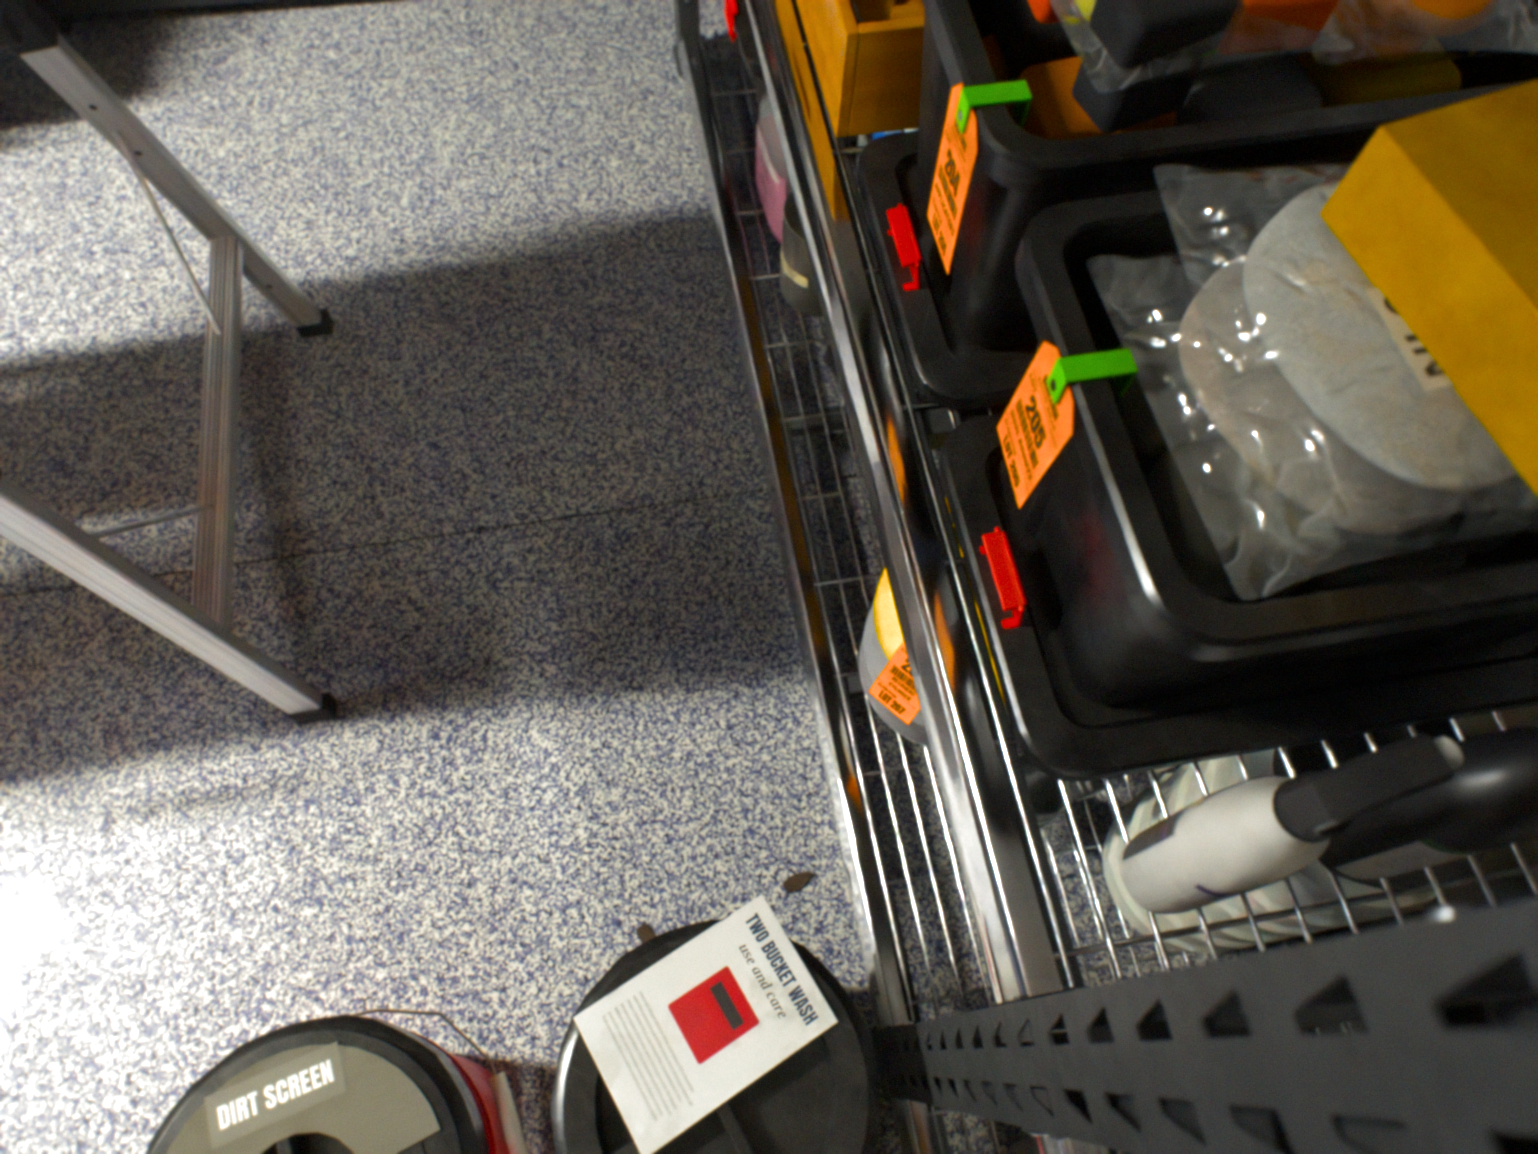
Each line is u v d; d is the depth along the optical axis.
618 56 2.134
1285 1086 0.363
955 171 0.701
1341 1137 0.336
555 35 2.153
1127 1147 0.524
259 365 1.791
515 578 1.637
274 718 1.532
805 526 1.585
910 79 0.948
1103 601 0.643
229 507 1.384
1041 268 0.602
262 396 1.765
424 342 1.822
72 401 1.749
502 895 1.436
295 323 1.779
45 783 1.483
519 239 1.926
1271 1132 0.456
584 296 1.875
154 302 1.839
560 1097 0.990
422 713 1.541
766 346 1.725
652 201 1.974
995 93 0.657
